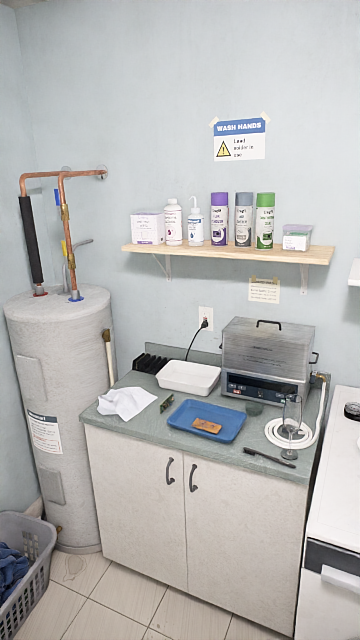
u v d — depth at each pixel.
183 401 1.611
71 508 1.958
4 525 1.958
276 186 1.533
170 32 1.501
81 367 1.714
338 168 1.425
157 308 1.952
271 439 1.404
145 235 1.661
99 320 1.725
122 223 1.870
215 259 1.739
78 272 2.080
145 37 1.545
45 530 1.887
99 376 1.789
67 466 1.865
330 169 1.437
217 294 1.792
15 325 1.652
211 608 1.768
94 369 1.758
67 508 1.961
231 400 1.656
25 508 2.176
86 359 1.717
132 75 1.616
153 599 1.813
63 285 1.975
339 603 1.019
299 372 1.495
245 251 1.484
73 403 1.753
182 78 1.540
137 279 1.943
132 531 1.743
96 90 1.700
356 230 1.470
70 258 1.683
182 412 1.580
